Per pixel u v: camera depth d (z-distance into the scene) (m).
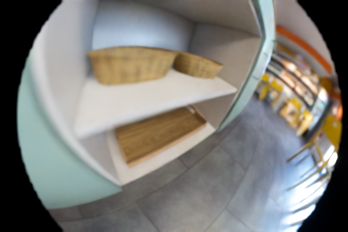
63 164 0.050
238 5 0.113
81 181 0.085
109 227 0.132
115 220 0.171
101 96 0.136
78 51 0.091
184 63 0.300
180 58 0.298
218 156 0.551
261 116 1.286
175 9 0.273
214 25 0.357
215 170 0.473
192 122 0.562
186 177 0.417
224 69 0.424
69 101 0.073
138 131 0.422
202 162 0.500
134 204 0.260
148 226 0.199
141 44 0.363
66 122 0.059
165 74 0.254
